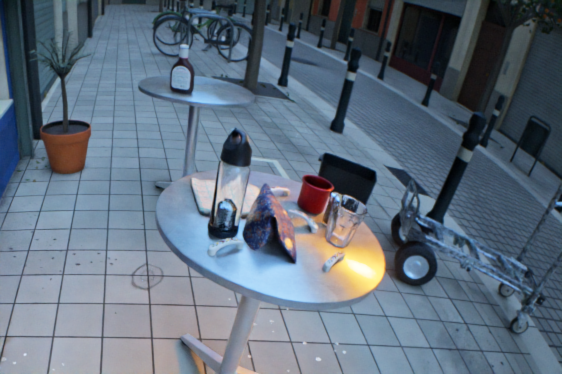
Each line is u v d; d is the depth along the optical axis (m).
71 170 2.592
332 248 0.885
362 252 0.883
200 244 0.875
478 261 1.683
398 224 2.079
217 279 0.817
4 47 2.133
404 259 1.849
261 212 0.808
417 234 1.776
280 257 0.853
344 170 2.100
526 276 1.702
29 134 2.696
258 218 0.818
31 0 2.167
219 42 5.385
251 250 0.865
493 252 1.780
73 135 2.354
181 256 0.865
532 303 1.579
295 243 0.846
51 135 2.355
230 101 1.634
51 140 2.383
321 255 0.865
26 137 2.715
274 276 0.810
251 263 0.836
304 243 0.892
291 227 0.847
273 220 0.831
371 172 2.008
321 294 0.779
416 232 1.789
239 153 0.725
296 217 0.965
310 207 0.969
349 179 1.948
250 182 1.080
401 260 1.864
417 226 2.024
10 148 2.505
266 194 0.833
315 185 0.985
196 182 1.030
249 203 0.970
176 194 1.017
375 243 0.913
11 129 2.479
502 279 1.640
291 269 0.827
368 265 0.851
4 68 2.250
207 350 1.512
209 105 1.608
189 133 1.972
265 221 0.796
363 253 0.881
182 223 0.927
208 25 6.181
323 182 0.964
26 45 2.429
